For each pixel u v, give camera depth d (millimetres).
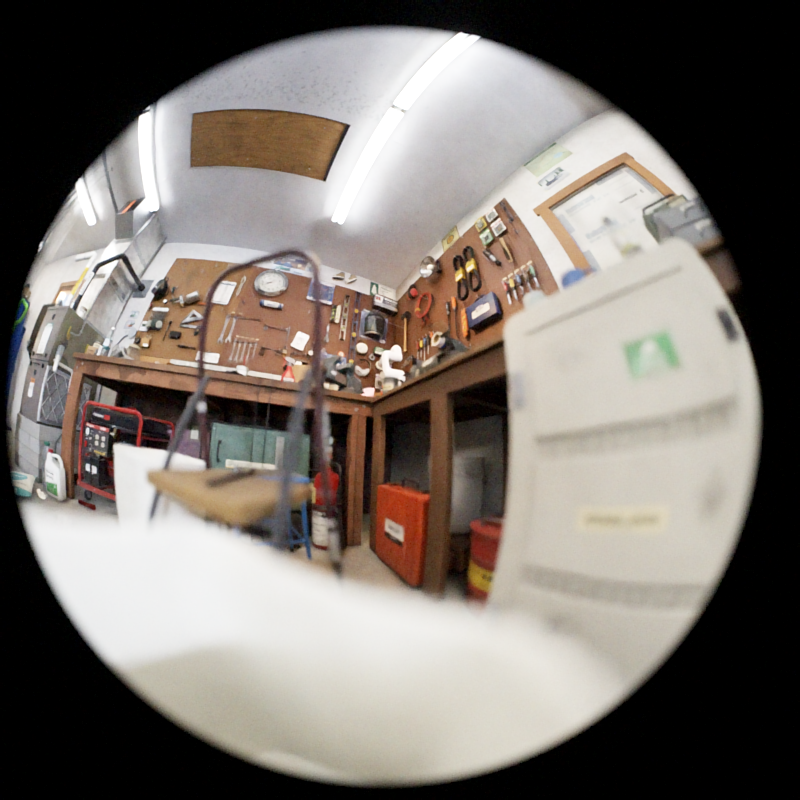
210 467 480
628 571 118
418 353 1934
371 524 1153
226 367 1540
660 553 83
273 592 107
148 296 1189
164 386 803
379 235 1813
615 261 483
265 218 1457
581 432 274
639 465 166
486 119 500
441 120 601
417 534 755
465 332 1355
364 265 2241
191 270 1434
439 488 719
